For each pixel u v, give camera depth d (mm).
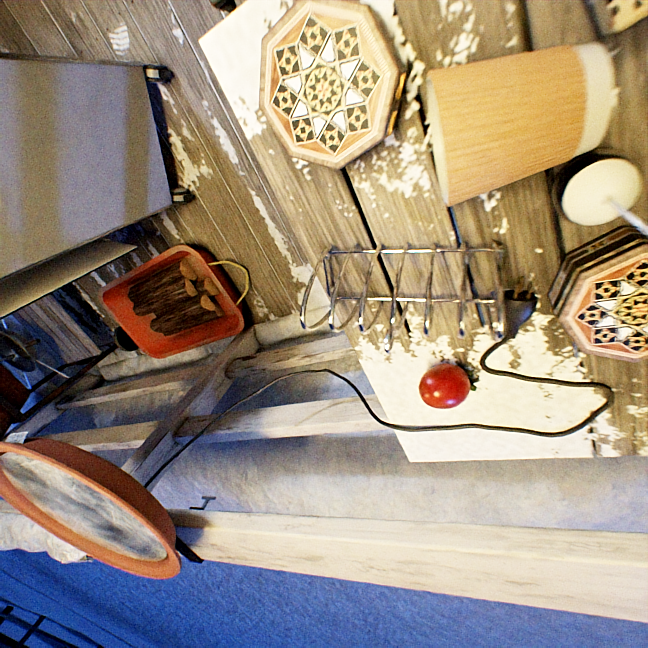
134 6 1035
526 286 385
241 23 324
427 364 482
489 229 363
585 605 447
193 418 1170
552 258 361
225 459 1401
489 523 979
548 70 231
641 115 283
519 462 950
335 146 313
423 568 515
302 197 401
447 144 243
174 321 1589
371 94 284
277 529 605
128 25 1068
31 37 1172
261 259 1405
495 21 276
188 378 1480
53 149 844
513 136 241
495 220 357
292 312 1510
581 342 349
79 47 1146
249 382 1500
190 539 735
